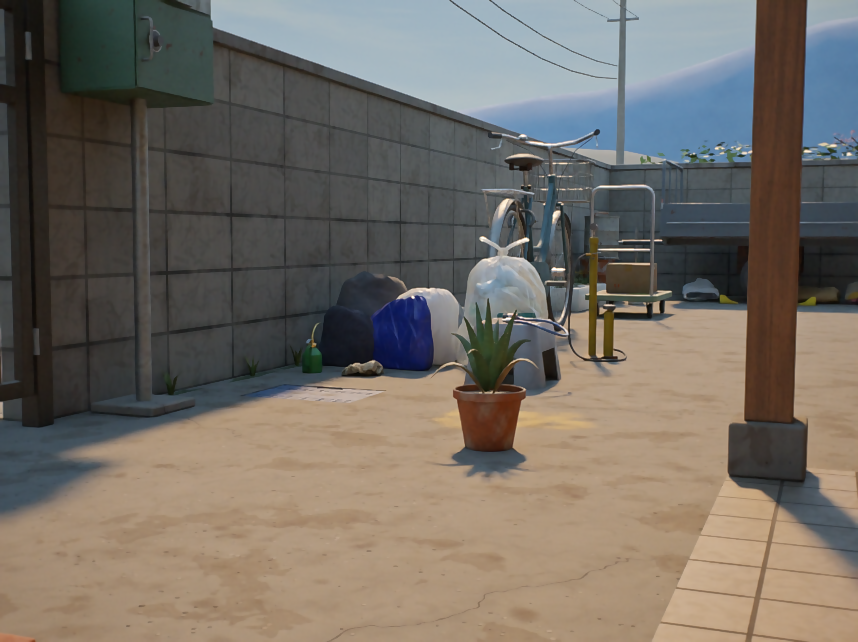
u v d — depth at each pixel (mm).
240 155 3856
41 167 2810
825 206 8175
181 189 3515
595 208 9611
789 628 1388
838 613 1445
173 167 3469
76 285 3043
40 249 2816
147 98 3049
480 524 1886
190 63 3070
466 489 2150
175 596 1501
